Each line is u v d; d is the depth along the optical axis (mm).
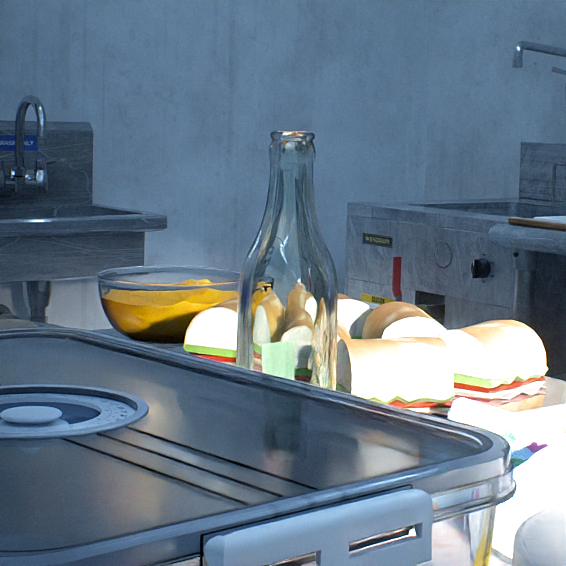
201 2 3505
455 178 3939
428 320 1057
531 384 1021
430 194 4021
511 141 3765
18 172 3103
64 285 3324
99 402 533
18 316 3254
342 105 3822
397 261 3108
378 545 414
